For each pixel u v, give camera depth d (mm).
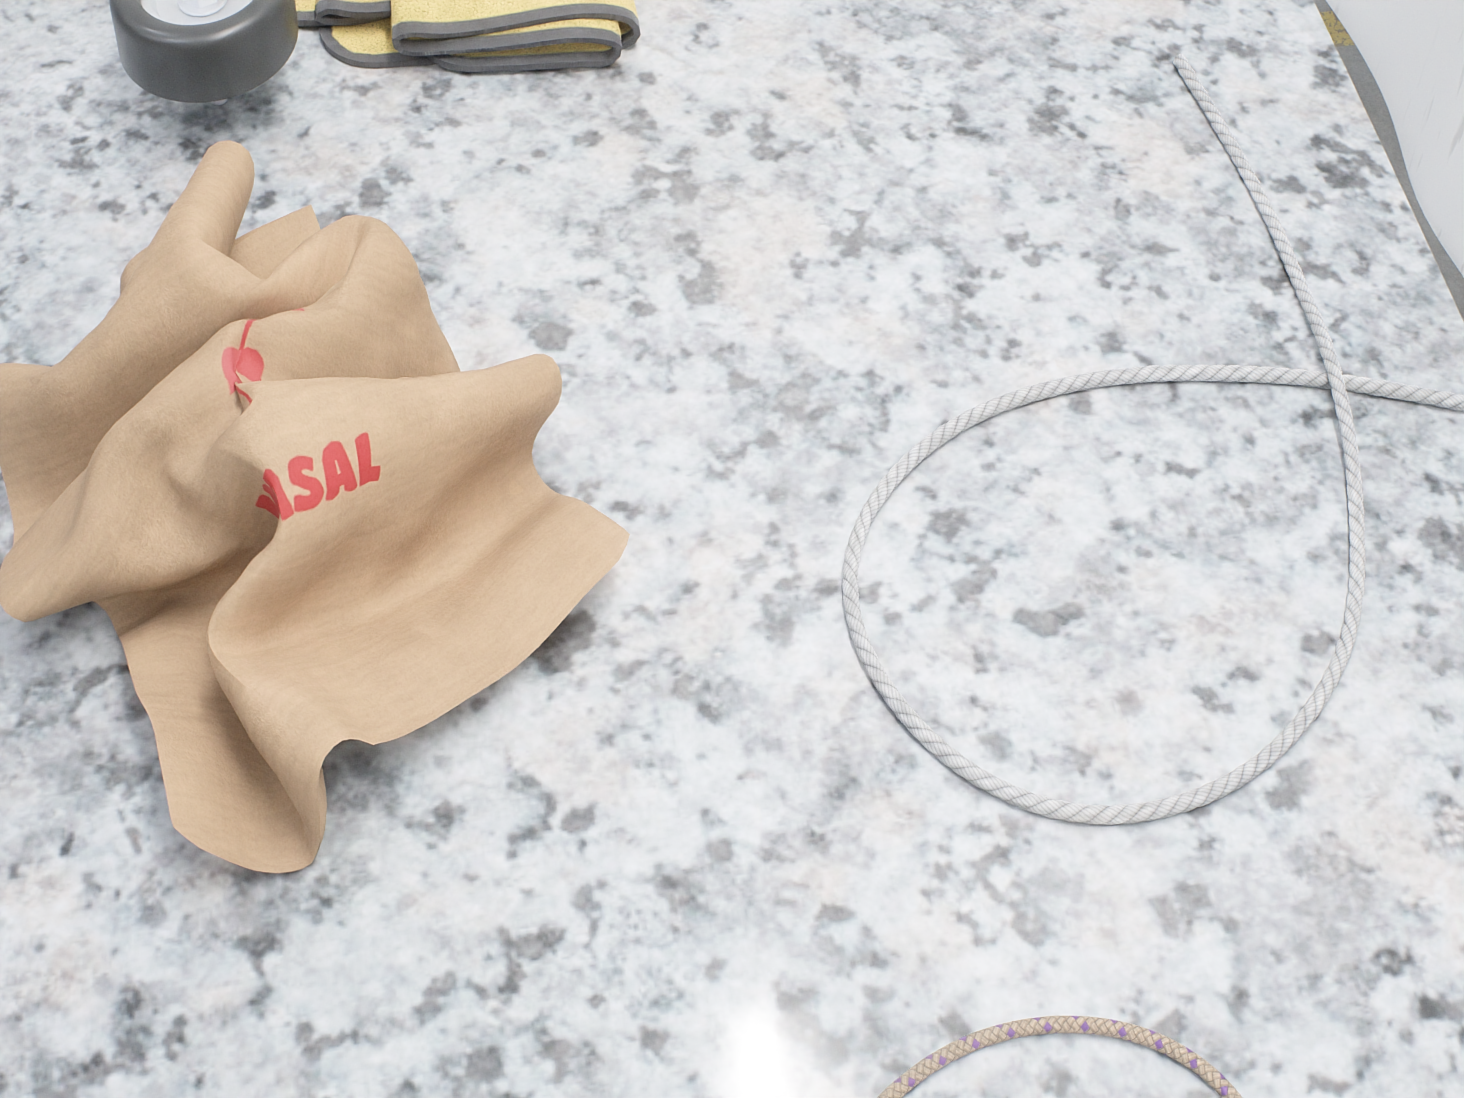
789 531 577
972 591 567
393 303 547
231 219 552
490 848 515
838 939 504
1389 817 530
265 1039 482
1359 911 514
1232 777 530
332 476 509
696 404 602
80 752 526
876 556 573
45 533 536
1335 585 573
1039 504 586
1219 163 673
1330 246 653
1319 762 539
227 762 514
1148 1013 495
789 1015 492
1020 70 696
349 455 512
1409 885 519
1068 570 573
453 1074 479
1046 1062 487
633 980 495
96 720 531
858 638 551
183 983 490
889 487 582
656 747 534
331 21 687
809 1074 483
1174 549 578
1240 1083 486
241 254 593
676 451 592
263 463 499
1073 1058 488
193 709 519
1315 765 539
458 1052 483
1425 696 553
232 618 504
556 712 539
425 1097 476
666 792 526
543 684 544
